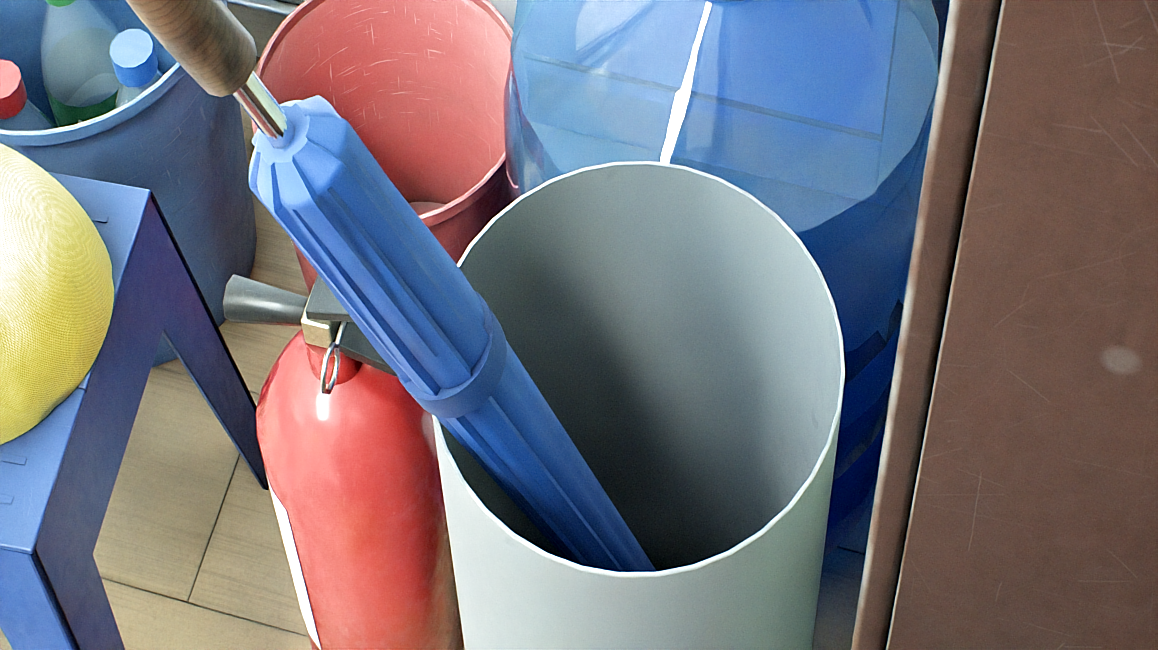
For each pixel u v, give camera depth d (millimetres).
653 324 1145
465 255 1019
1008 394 582
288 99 1474
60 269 1179
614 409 1206
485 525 960
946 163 532
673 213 1069
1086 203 516
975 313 560
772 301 1075
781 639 1048
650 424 1219
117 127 1351
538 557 944
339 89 1520
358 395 1201
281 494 1243
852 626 1455
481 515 958
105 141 1355
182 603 1473
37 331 1164
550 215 1057
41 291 1165
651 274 1111
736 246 1067
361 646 1352
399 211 846
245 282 1185
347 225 817
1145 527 611
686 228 1076
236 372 1434
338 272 837
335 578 1288
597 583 943
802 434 1115
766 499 1209
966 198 544
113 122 1339
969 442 604
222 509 1508
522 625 1006
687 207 1063
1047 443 594
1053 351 562
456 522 1008
